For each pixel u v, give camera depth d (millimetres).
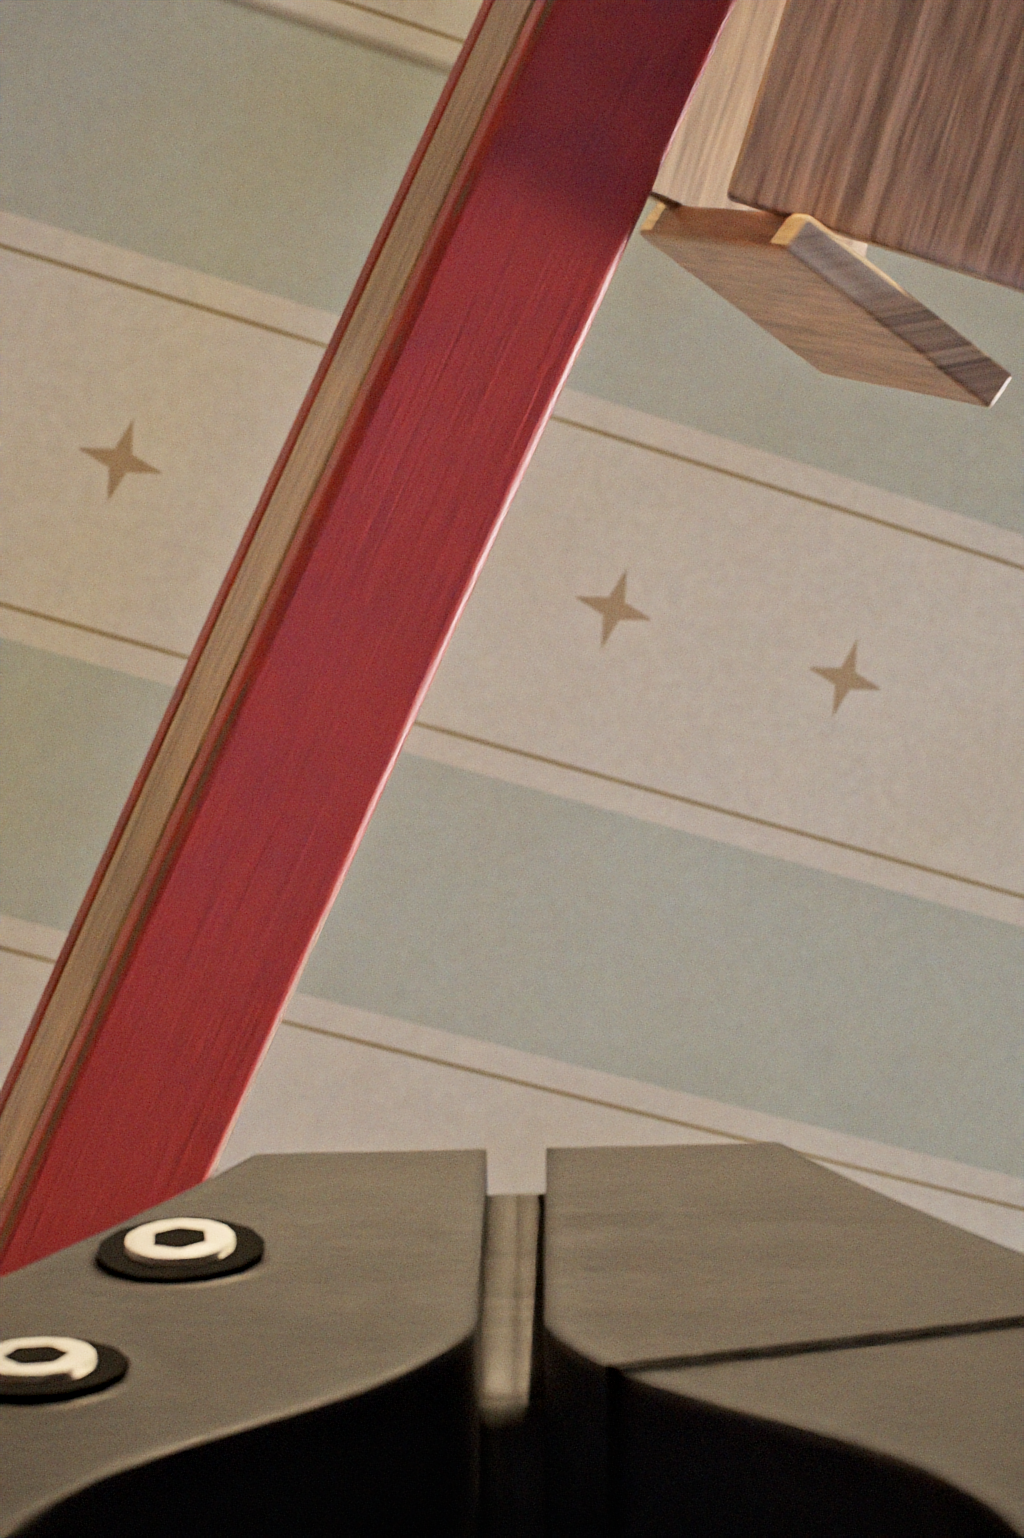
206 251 615
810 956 667
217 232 615
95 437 616
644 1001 660
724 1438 102
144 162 610
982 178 495
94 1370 106
